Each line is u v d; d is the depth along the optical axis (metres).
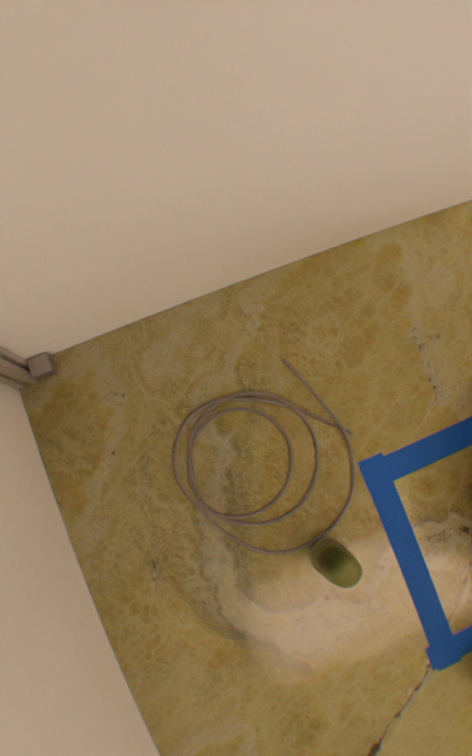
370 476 0.685
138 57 0.272
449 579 0.663
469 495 0.681
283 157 0.444
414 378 0.706
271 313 0.721
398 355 0.711
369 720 0.633
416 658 0.647
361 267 0.731
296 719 0.635
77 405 0.702
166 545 0.673
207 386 0.705
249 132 0.388
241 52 0.297
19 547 0.515
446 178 0.628
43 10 0.214
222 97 0.335
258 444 0.693
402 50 0.344
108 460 0.690
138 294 0.628
